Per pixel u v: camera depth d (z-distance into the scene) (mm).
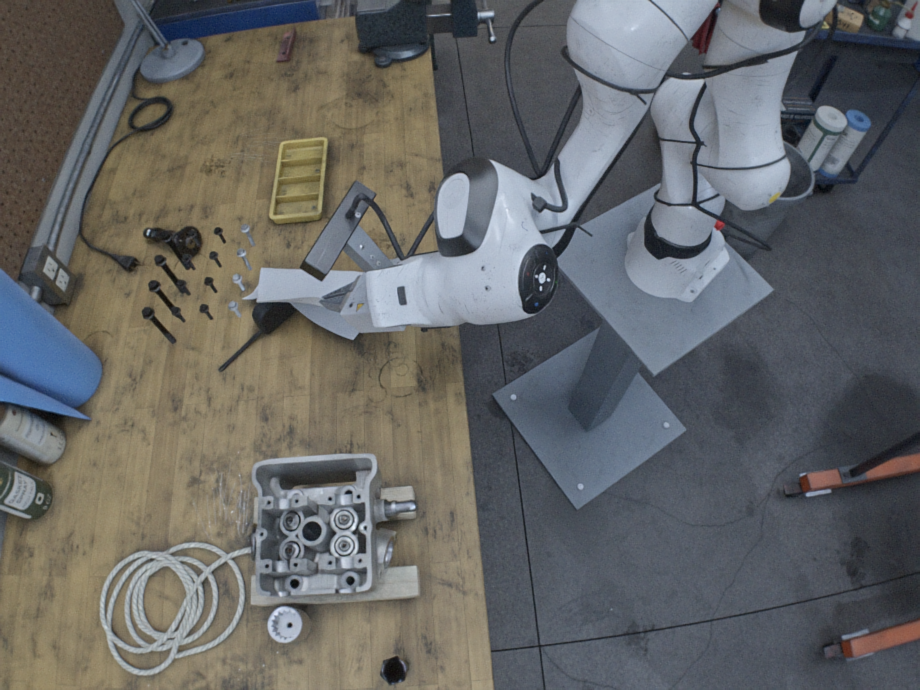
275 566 623
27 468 816
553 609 1531
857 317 1945
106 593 727
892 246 2101
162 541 765
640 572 1569
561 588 1557
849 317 1945
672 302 1060
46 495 774
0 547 765
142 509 787
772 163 710
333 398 865
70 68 987
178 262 995
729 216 1861
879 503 1624
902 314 1948
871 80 2635
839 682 1387
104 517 781
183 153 1131
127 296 964
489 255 565
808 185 1722
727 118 700
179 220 1043
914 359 1858
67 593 727
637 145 2359
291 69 1252
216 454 826
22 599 720
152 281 800
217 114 1186
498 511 1664
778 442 1735
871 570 1529
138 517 781
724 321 1039
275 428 844
